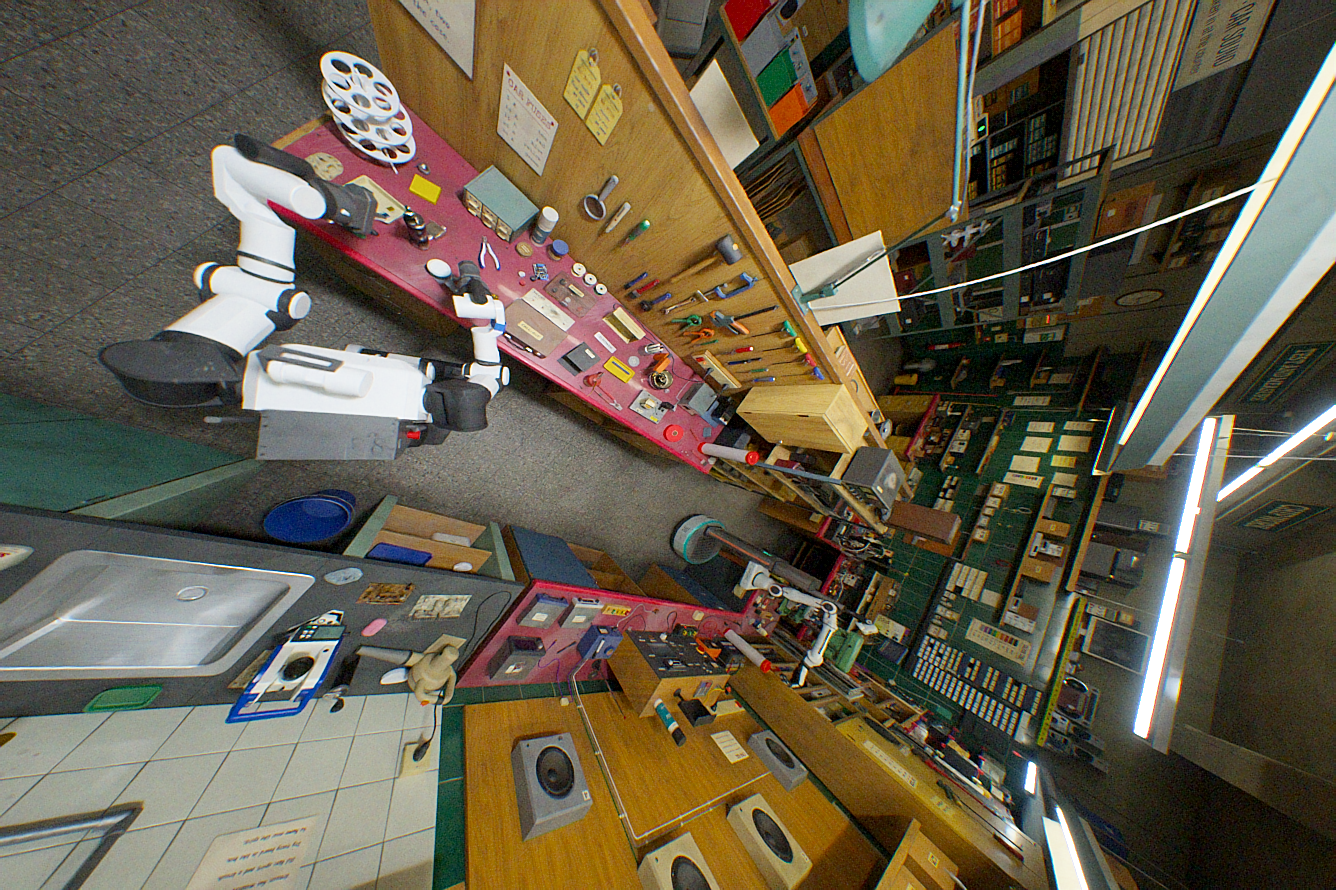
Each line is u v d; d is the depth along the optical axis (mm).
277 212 765
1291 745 1605
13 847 551
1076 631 2664
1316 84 432
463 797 918
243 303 548
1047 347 4244
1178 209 2639
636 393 1460
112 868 573
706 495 3195
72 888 526
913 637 3430
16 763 632
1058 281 2058
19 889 520
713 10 2184
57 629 768
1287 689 1733
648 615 1816
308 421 533
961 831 1379
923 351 5247
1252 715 1899
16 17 931
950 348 4952
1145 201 1622
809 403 1195
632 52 526
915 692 3166
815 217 3302
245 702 689
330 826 743
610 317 1306
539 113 700
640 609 1768
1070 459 3564
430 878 736
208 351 477
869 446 1554
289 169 501
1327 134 398
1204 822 1975
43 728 689
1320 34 1744
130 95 1054
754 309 992
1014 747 2628
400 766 914
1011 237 1891
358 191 628
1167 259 2787
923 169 1703
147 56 1057
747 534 3782
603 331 1304
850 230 2165
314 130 767
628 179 759
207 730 805
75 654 740
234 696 880
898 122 1579
